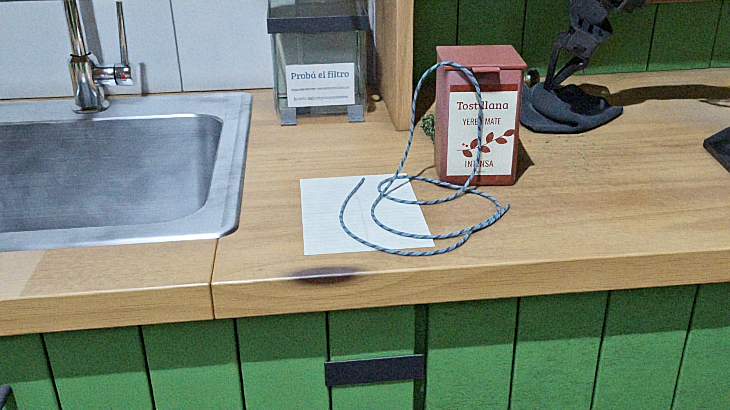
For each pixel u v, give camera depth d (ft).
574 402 2.539
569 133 3.154
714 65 4.033
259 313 2.151
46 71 3.668
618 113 3.325
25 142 3.412
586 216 2.435
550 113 3.250
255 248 2.270
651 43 3.942
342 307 2.174
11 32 3.569
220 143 3.089
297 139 3.140
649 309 2.395
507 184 2.662
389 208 2.511
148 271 2.155
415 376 2.400
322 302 2.158
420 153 2.972
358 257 2.209
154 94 3.768
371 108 3.510
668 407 2.597
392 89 3.249
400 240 2.301
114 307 2.087
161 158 3.510
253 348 2.287
